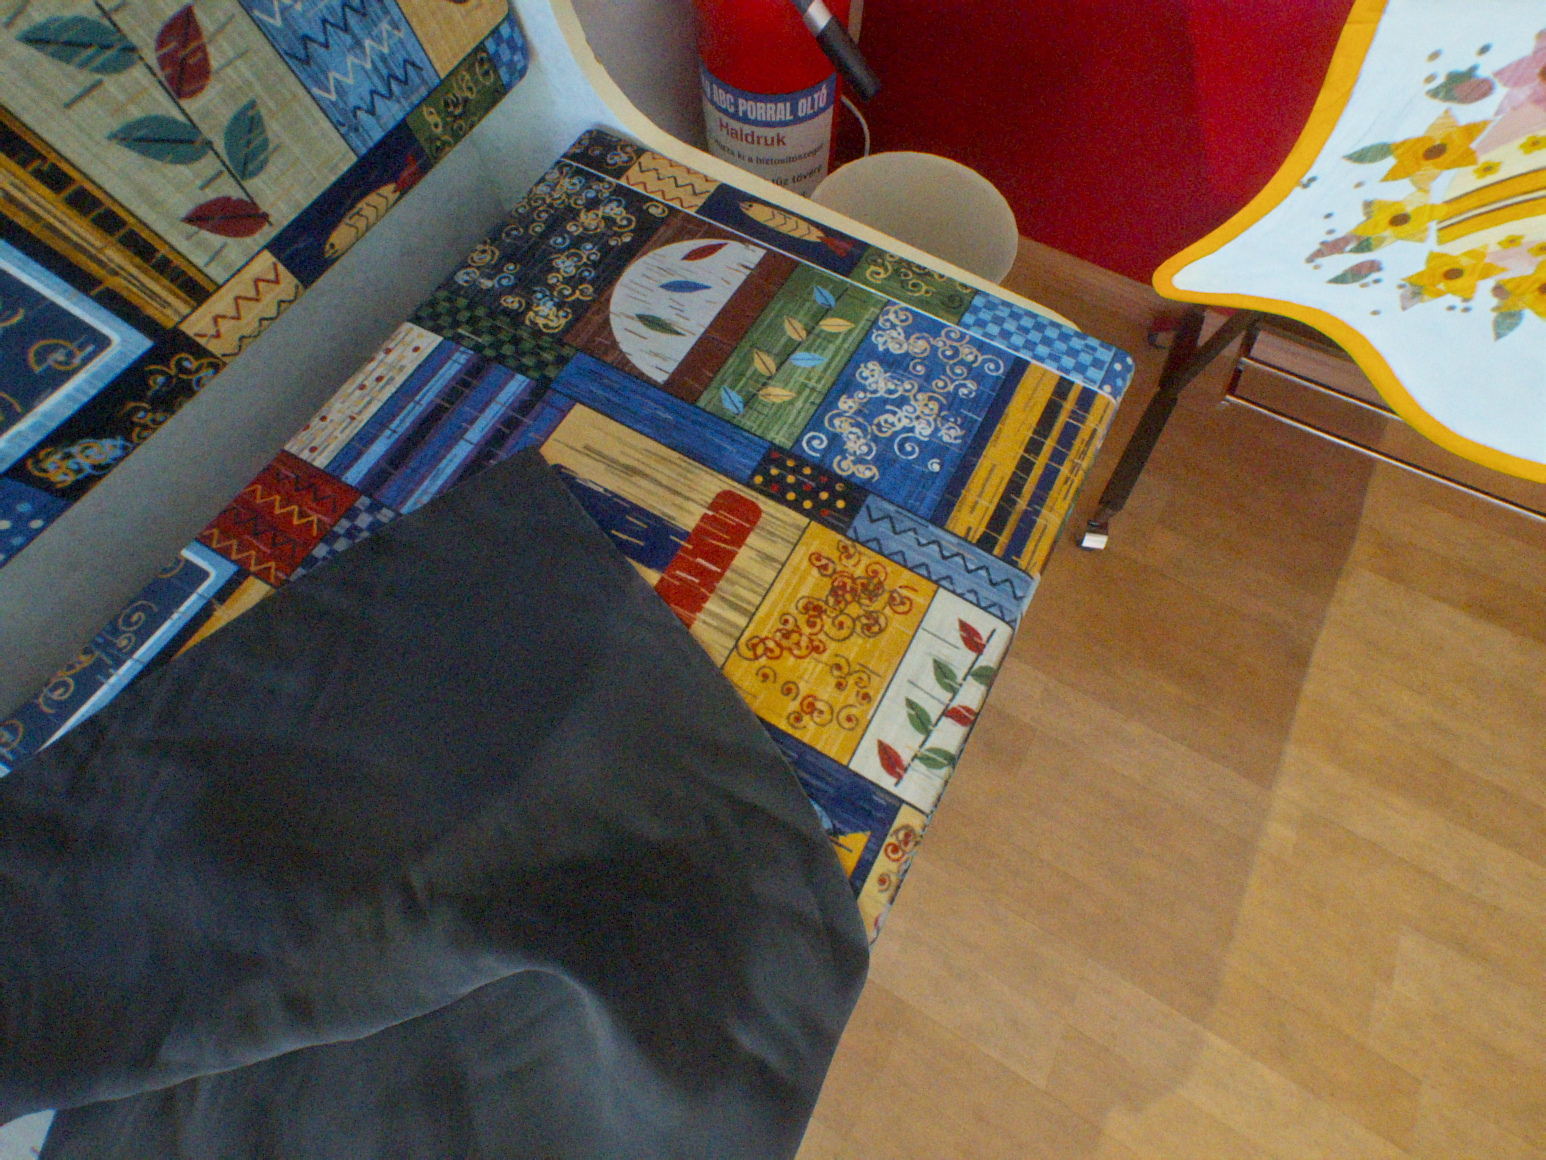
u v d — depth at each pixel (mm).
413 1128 248
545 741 295
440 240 550
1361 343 424
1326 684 759
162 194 294
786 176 732
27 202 264
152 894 272
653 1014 245
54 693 309
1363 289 400
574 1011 256
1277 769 727
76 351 292
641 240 401
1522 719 748
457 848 279
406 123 367
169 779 289
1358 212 368
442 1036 257
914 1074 632
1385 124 333
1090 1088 630
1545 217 333
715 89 665
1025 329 382
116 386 308
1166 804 714
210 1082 253
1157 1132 620
